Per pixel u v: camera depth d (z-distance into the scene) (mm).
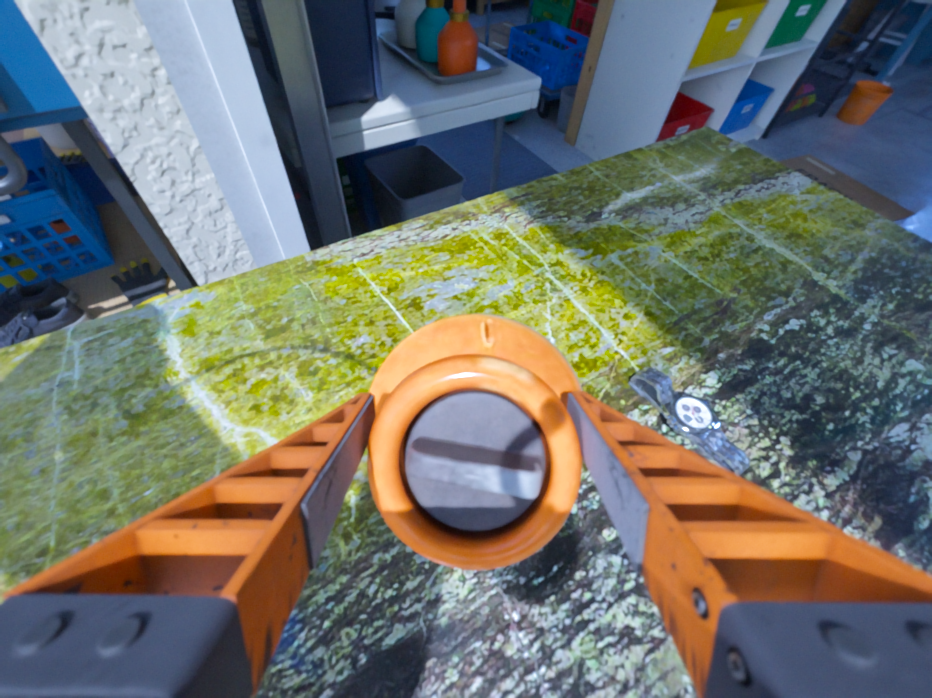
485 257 567
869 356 485
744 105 2122
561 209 644
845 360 480
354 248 568
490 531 120
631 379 441
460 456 109
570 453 111
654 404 429
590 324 499
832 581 66
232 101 540
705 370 463
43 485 359
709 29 1587
